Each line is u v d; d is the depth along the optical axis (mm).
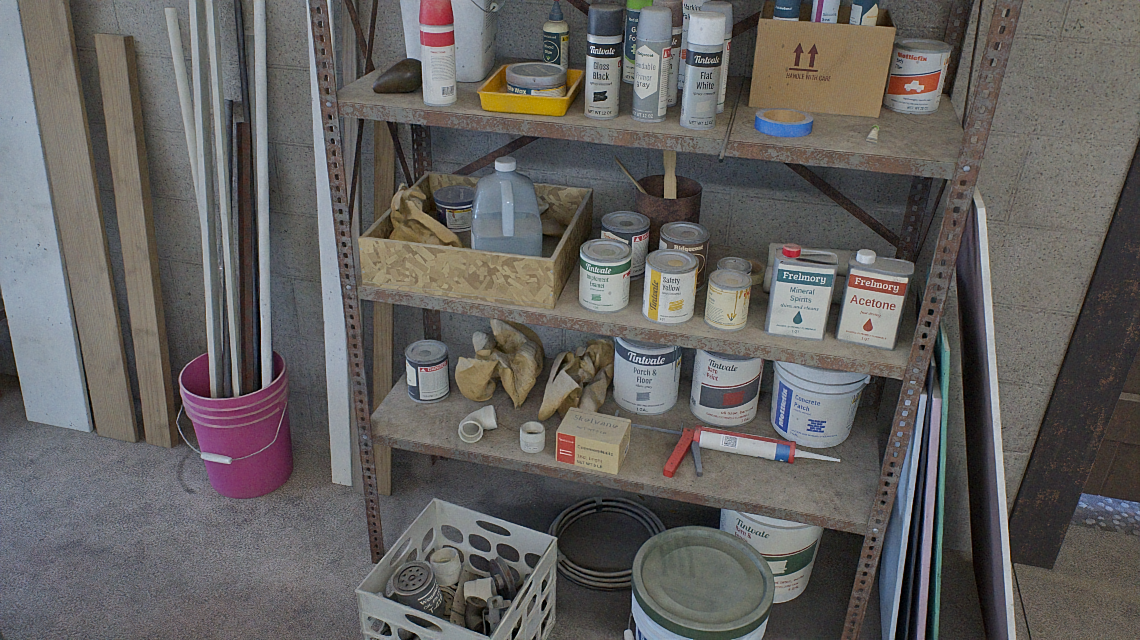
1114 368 2112
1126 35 1799
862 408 2306
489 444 2146
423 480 2686
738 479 2052
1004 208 2016
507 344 2388
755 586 1863
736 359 2138
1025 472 2308
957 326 2175
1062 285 2065
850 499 2000
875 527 1927
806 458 2123
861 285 1742
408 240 2030
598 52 1645
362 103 1767
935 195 2041
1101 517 2621
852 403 2106
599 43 1637
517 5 2080
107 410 2786
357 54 2195
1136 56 1811
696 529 1990
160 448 2793
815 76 1739
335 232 1920
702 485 2031
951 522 2440
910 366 1731
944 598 2322
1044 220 2007
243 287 2451
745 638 1786
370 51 1963
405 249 1910
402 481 2680
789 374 2088
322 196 2330
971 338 1843
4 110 2491
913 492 1855
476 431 2175
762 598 1831
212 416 2434
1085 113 1884
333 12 2158
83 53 2439
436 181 2275
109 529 2480
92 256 2575
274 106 2367
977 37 1706
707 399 2208
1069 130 1908
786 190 2124
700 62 1602
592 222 2291
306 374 2781
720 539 1978
